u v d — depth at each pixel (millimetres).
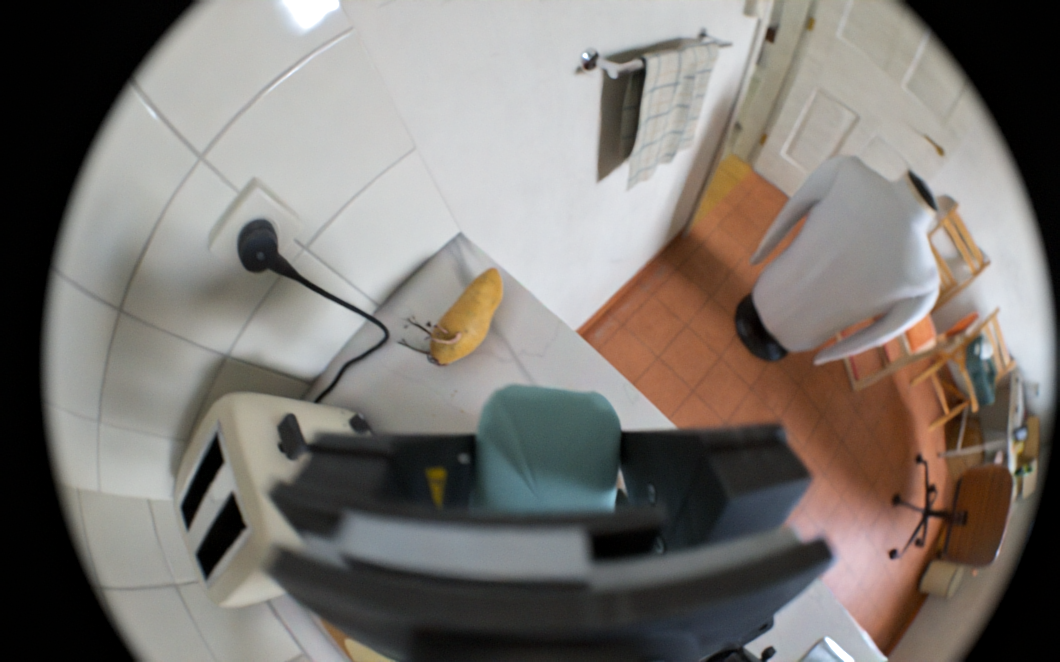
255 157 132
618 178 590
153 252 89
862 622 724
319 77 123
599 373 335
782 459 57
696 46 282
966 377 581
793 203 680
